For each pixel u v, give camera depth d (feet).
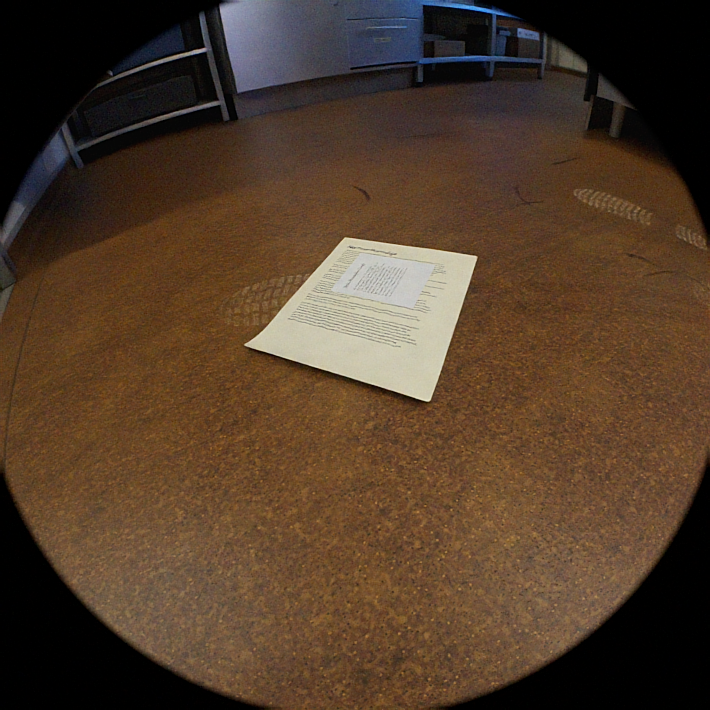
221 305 1.445
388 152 2.802
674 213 1.794
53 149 3.422
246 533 0.787
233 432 0.993
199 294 1.522
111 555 0.752
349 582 0.697
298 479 0.876
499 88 5.547
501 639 0.585
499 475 0.834
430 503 0.804
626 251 1.497
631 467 0.797
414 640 0.606
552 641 0.560
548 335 1.156
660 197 1.962
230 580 0.712
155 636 0.619
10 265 1.858
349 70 4.971
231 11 3.598
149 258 1.837
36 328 1.487
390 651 0.596
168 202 2.476
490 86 5.757
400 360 1.132
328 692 0.545
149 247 1.941
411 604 0.655
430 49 5.594
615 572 0.631
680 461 0.778
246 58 4.167
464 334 1.195
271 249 1.752
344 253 1.653
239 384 1.123
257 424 1.006
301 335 1.258
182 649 0.604
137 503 0.852
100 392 1.149
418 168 2.449
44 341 1.403
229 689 0.545
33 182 2.586
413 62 5.559
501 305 1.287
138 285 1.641
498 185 2.128
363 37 4.765
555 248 1.546
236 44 3.973
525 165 2.392
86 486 0.891
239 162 3.032
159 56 4.021
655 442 0.832
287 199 2.223
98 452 0.972
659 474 0.768
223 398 1.087
